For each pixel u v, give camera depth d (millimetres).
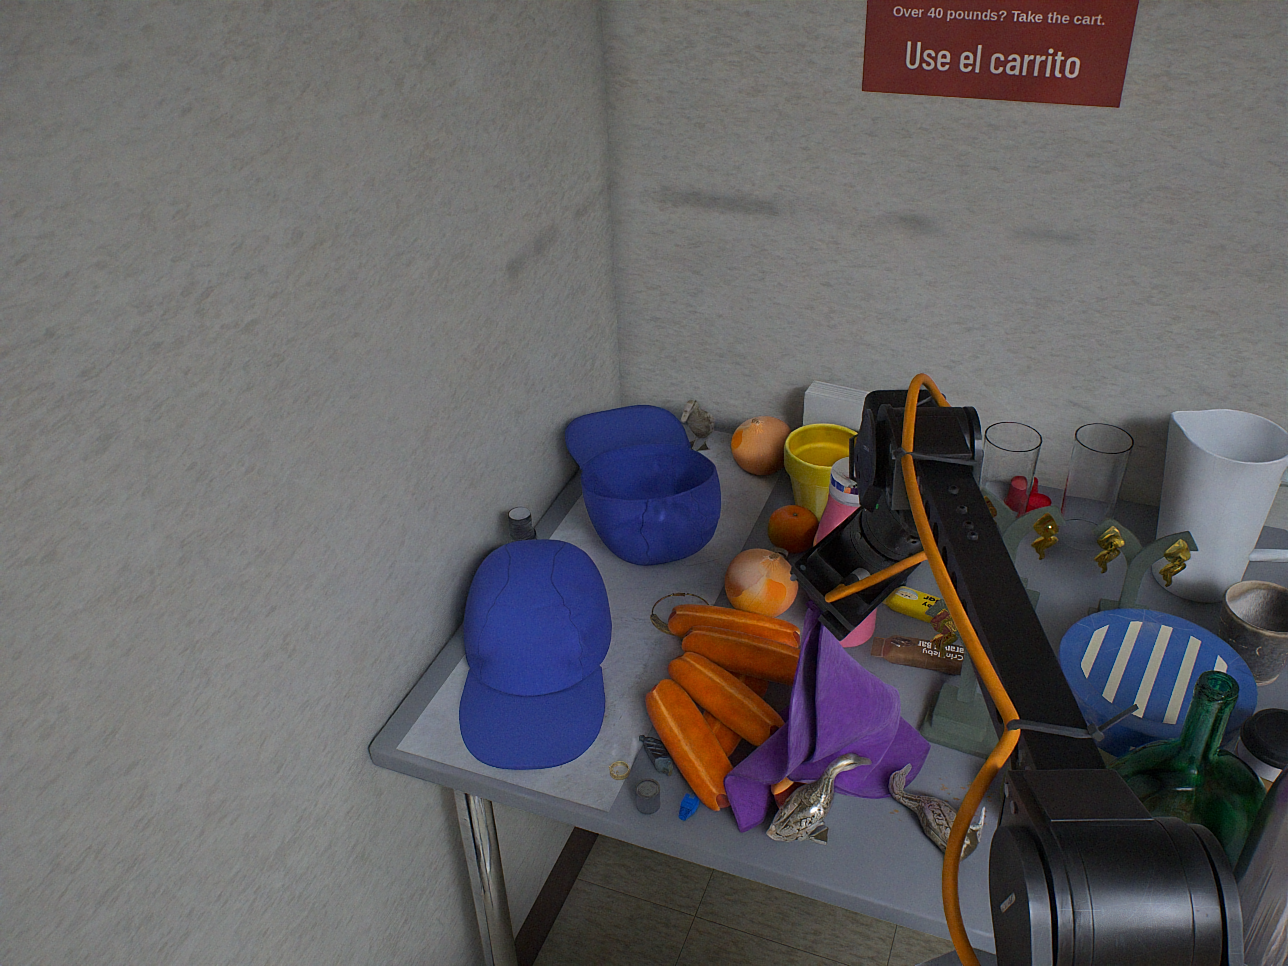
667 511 1319
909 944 1807
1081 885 456
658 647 1300
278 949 1113
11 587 737
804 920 1847
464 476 1293
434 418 1205
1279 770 1021
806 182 1427
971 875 1047
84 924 856
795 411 1616
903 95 1328
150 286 800
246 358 909
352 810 1197
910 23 1280
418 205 1100
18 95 676
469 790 1164
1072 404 1460
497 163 1230
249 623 975
